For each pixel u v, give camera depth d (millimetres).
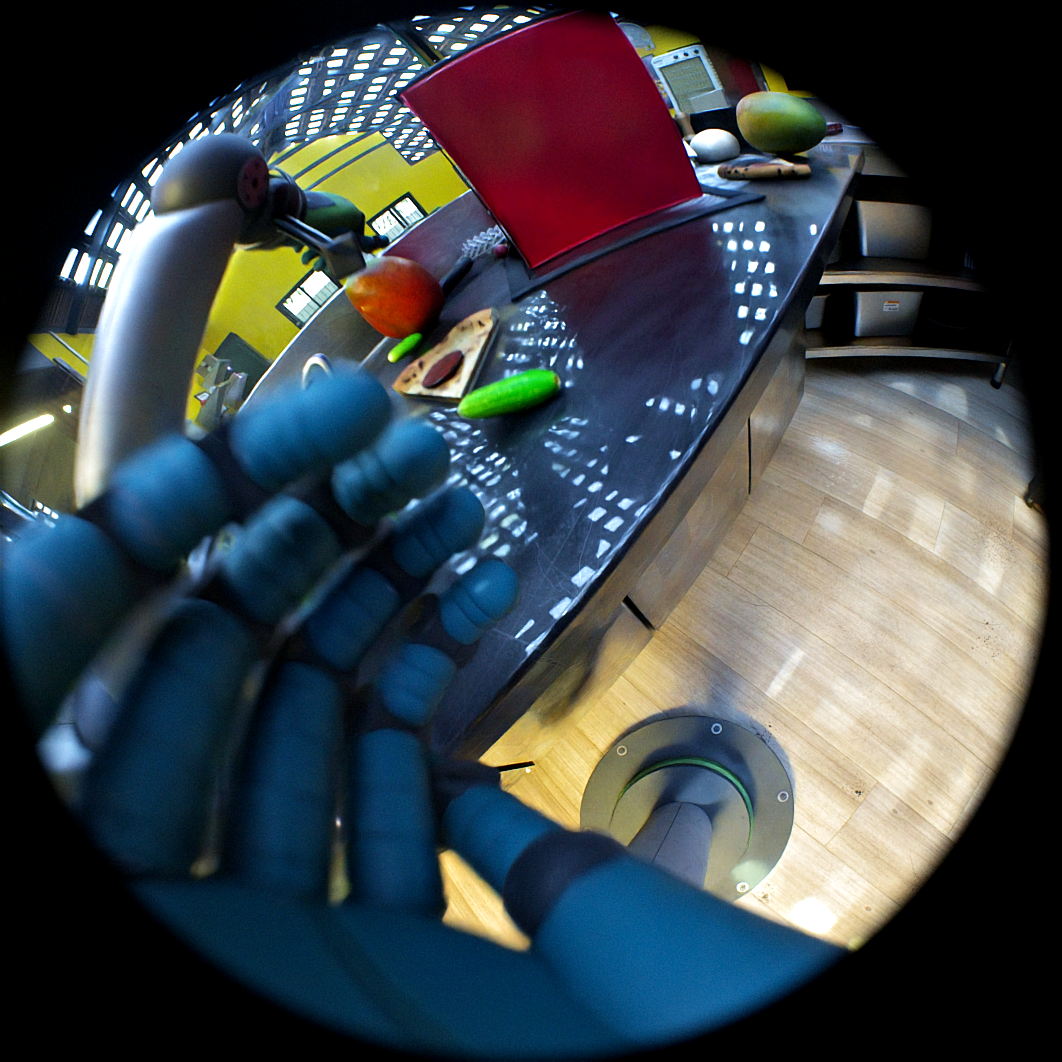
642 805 587
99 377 69
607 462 140
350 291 311
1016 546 298
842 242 475
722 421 122
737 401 123
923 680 420
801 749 550
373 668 159
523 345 231
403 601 69
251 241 132
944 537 489
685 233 205
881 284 589
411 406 288
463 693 125
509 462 174
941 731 331
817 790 477
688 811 489
